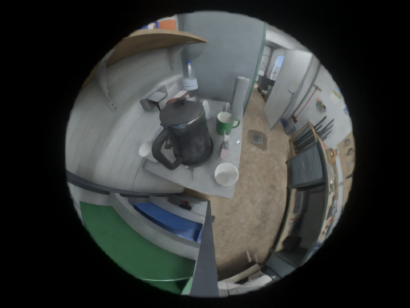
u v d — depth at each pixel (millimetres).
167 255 76
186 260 79
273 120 1465
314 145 575
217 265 503
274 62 1632
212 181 321
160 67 209
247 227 853
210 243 133
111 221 62
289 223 631
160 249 88
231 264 496
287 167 1228
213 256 81
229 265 485
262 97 2370
